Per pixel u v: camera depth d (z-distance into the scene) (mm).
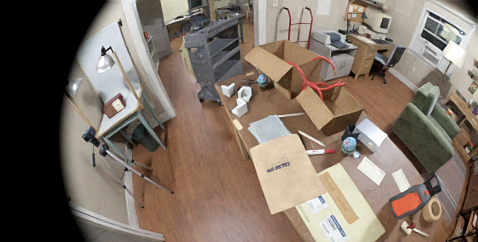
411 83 2699
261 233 1192
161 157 1521
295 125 763
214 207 1286
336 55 2299
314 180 600
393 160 673
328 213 529
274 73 728
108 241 454
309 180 598
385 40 2460
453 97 1672
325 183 599
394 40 2536
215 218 1227
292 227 1239
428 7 1369
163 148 1594
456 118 1958
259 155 629
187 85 2335
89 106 710
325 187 589
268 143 649
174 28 4509
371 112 2138
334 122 660
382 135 688
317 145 703
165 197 1260
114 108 905
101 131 820
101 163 796
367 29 2296
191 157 1564
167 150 1584
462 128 1757
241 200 1353
